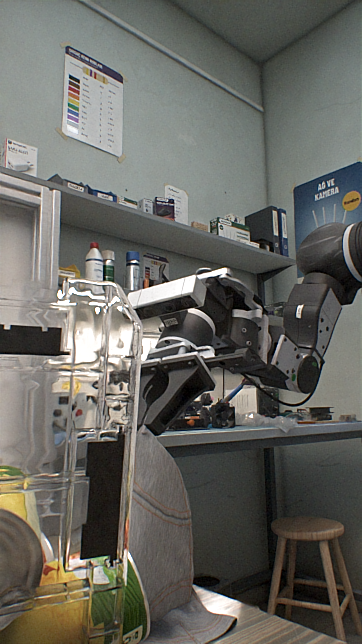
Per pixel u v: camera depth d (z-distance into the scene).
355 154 2.477
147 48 2.391
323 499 2.407
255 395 2.104
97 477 0.285
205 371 0.480
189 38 2.620
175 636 0.420
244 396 2.150
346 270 0.764
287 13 2.651
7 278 0.904
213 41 2.760
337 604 1.788
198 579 1.866
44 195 0.926
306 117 2.736
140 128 2.280
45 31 2.002
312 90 2.725
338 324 2.447
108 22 2.243
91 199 1.698
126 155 2.198
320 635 0.435
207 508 2.212
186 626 0.440
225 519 2.277
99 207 1.758
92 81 2.126
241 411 2.158
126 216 1.845
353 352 2.370
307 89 2.752
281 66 2.917
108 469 0.288
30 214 0.953
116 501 0.291
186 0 2.554
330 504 2.376
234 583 2.169
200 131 2.568
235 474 2.366
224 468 2.322
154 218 1.884
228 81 2.799
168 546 0.426
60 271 1.597
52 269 0.914
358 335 2.359
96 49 2.171
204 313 0.541
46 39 1.999
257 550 2.391
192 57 2.613
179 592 0.426
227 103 2.762
